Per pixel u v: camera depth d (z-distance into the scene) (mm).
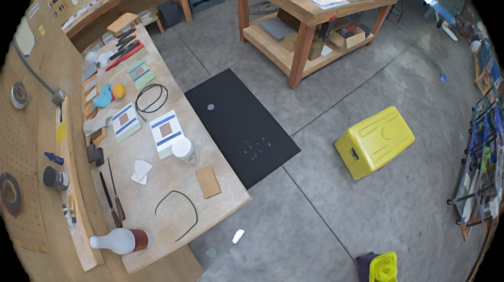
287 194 1461
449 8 3570
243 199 646
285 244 1308
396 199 1395
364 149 1249
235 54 2078
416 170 1491
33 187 283
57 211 368
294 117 1733
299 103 1795
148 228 600
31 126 350
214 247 1304
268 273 1221
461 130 1668
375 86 1899
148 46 995
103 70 942
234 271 1230
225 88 1863
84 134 761
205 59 2059
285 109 1768
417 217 1305
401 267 1135
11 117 228
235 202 642
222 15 2451
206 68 1999
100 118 754
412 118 1732
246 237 1335
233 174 682
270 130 1671
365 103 1800
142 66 916
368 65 2036
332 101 1805
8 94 202
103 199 636
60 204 400
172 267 869
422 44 2399
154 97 829
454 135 1638
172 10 2172
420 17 2985
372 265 951
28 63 357
